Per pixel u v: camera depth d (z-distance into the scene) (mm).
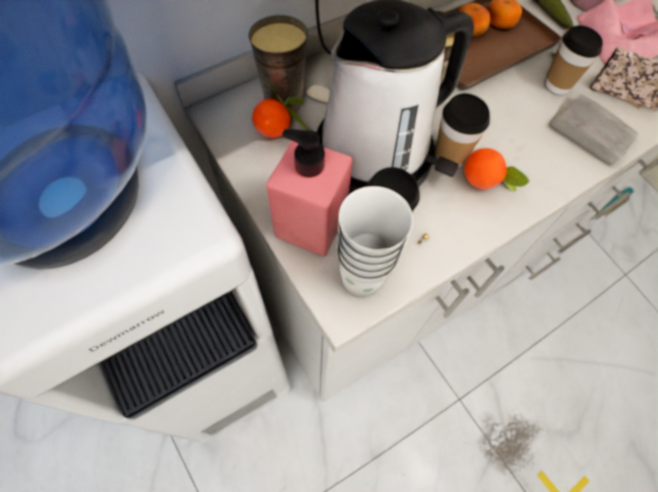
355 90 499
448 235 619
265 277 981
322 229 532
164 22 582
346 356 854
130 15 546
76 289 433
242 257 484
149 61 617
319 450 1275
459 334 1436
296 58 600
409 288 583
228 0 608
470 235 620
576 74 691
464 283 938
